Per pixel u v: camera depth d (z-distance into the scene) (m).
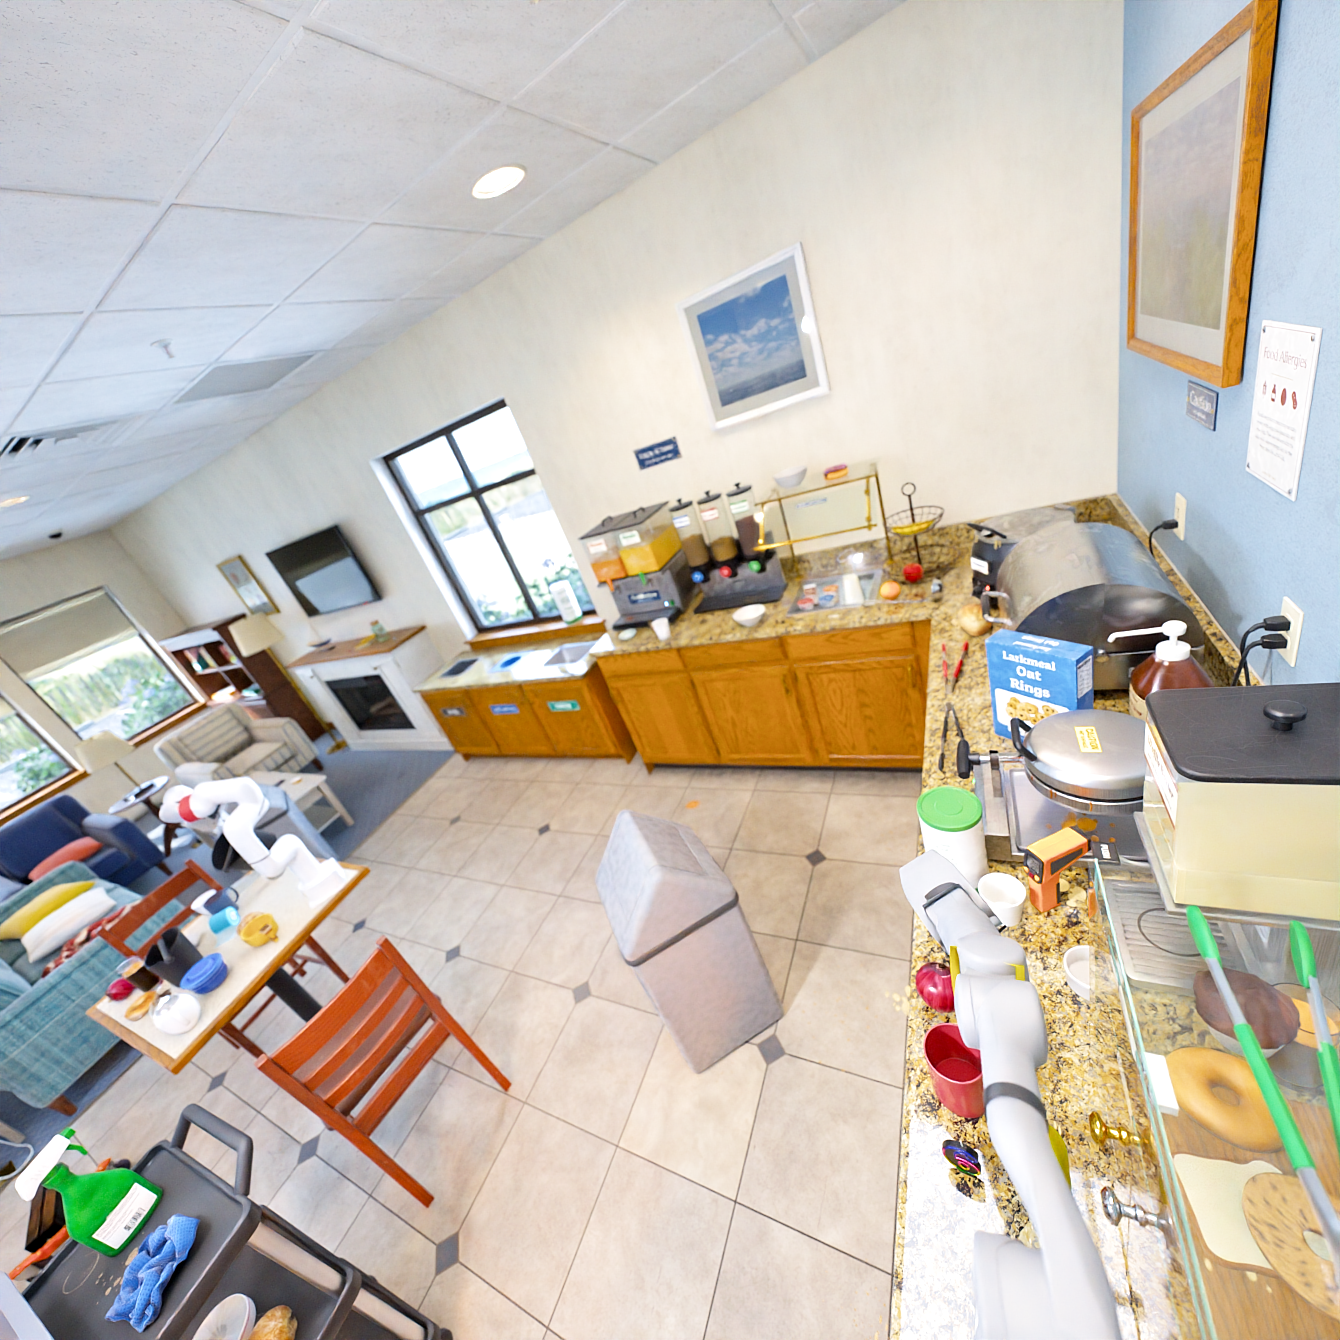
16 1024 2.442
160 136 1.094
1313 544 0.927
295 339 2.500
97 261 1.399
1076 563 1.349
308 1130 2.119
